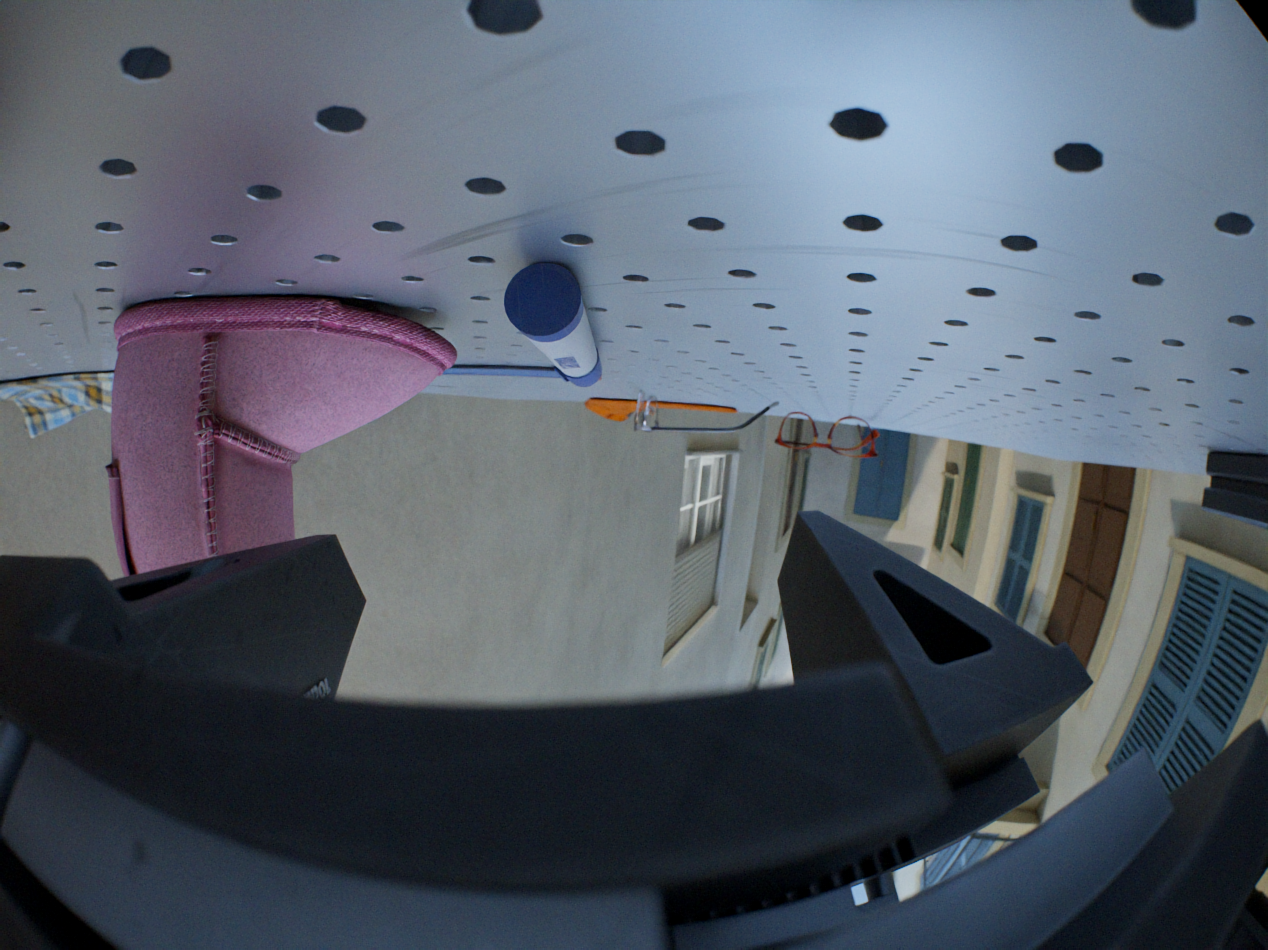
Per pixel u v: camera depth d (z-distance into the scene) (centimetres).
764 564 559.1
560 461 140.6
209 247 5.9
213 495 10.1
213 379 9.6
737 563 399.6
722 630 395.2
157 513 9.1
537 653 145.5
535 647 144.0
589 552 165.2
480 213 6.5
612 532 178.4
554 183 5.5
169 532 9.4
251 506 11.2
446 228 7.0
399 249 7.9
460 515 107.5
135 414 8.4
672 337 16.7
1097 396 9.9
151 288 7.0
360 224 6.4
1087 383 9.1
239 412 10.4
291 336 10.8
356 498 81.4
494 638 125.2
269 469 11.9
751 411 63.6
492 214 6.5
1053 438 24.7
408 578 95.8
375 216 6.2
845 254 6.6
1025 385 12.3
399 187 5.3
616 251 8.2
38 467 28.1
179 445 9.3
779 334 13.8
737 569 404.3
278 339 10.6
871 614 5.1
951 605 5.1
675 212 6.2
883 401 27.1
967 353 10.7
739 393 37.4
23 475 25.9
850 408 36.4
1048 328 6.6
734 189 5.2
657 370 27.6
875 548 6.2
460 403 101.5
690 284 9.9
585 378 18.6
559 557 148.6
